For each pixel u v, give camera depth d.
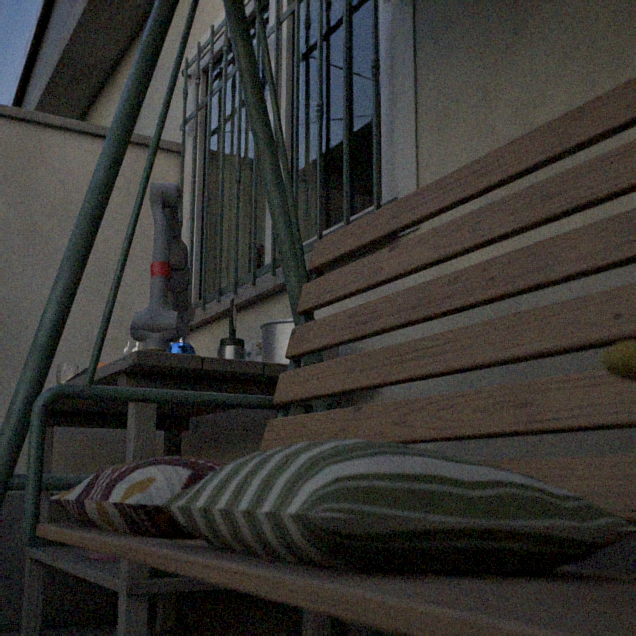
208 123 2.997
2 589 2.748
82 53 4.432
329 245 1.482
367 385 1.182
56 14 5.014
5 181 2.986
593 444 1.356
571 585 0.548
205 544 0.859
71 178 3.110
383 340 1.937
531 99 1.573
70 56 4.463
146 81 1.582
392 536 0.555
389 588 0.461
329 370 1.301
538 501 0.628
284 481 0.604
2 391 2.856
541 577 0.633
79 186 3.120
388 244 1.960
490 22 1.706
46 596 2.812
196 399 1.381
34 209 3.020
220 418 2.754
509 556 0.613
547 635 0.329
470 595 0.433
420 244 1.197
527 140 1.056
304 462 0.611
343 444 0.628
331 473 0.573
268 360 1.917
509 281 0.979
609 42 1.415
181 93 3.489
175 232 2.230
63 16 4.789
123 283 3.140
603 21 1.432
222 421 2.736
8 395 2.864
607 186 0.890
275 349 1.905
